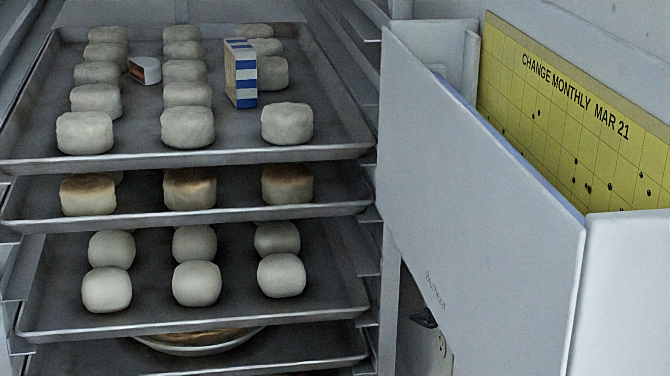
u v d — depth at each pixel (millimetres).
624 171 611
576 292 477
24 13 1612
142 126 1157
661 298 487
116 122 1170
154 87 1319
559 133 713
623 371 503
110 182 1078
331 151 1047
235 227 1400
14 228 1016
